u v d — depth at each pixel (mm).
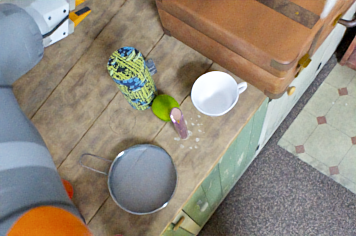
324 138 1554
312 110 1593
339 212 1476
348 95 1576
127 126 841
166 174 795
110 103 865
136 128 835
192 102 822
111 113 858
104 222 799
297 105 1615
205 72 837
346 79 1594
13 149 392
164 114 777
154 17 895
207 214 1433
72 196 829
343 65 1605
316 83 1620
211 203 1323
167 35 876
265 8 673
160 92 844
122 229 786
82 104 880
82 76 899
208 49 792
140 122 837
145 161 812
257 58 681
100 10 934
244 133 986
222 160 958
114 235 759
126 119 846
